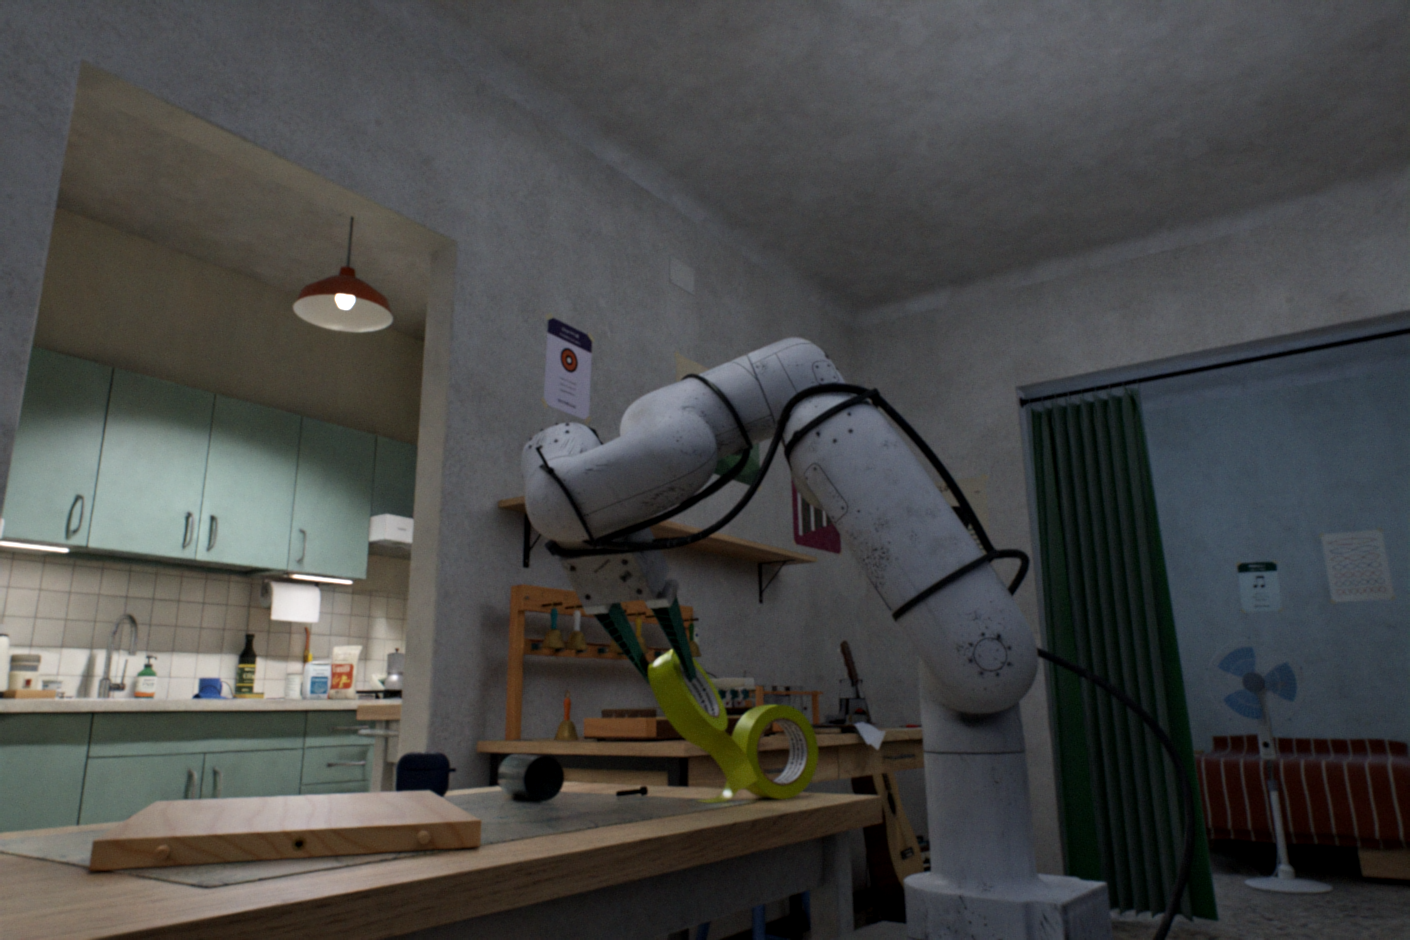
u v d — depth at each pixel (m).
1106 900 0.746
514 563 2.792
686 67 3.064
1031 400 4.441
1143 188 3.815
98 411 3.553
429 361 2.763
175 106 2.164
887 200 3.883
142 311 4.072
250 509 3.978
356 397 4.885
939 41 2.958
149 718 3.318
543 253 3.105
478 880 0.601
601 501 0.813
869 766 2.974
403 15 2.758
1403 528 5.545
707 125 3.370
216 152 2.341
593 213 3.353
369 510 4.451
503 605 2.732
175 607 3.993
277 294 4.607
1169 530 6.253
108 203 3.837
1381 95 3.246
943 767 0.758
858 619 4.546
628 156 3.529
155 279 4.138
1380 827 4.509
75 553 3.665
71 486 3.441
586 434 0.873
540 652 2.695
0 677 3.226
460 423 2.705
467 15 2.824
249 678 4.108
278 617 4.188
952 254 4.353
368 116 2.605
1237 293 3.981
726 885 0.885
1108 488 4.197
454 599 2.592
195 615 4.055
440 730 2.489
